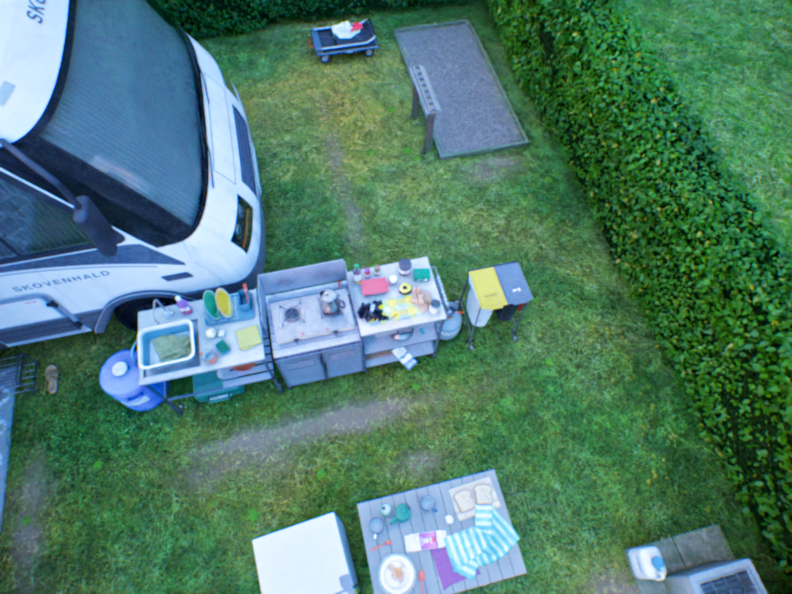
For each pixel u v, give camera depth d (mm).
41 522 3734
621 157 4379
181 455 3977
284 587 2835
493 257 4901
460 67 6157
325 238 4947
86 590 3538
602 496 3884
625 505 3873
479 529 3134
